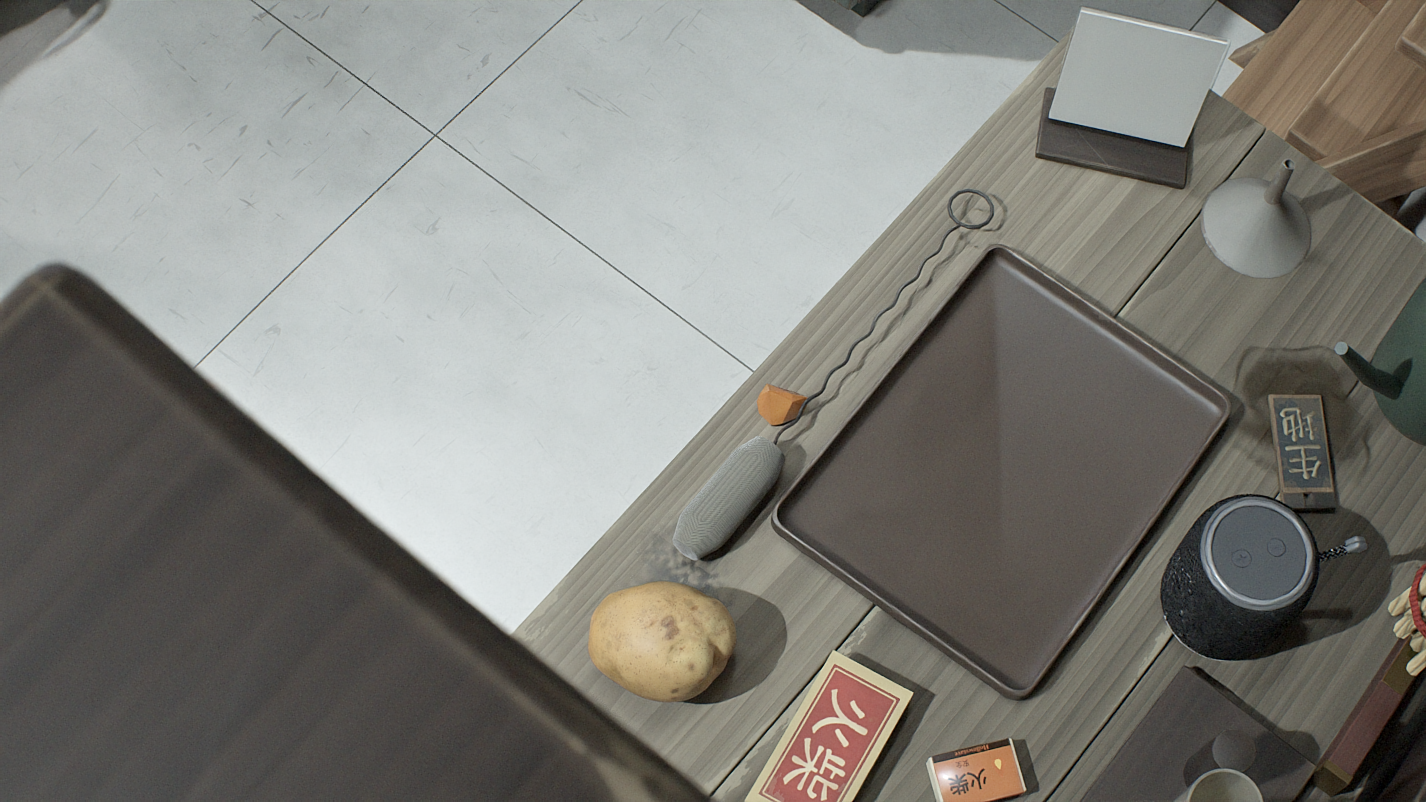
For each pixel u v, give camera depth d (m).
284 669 0.170
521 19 2.383
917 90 2.351
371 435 2.152
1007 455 1.280
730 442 1.283
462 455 2.144
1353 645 1.232
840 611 1.237
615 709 1.208
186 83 2.339
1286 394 1.305
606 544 1.252
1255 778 1.179
